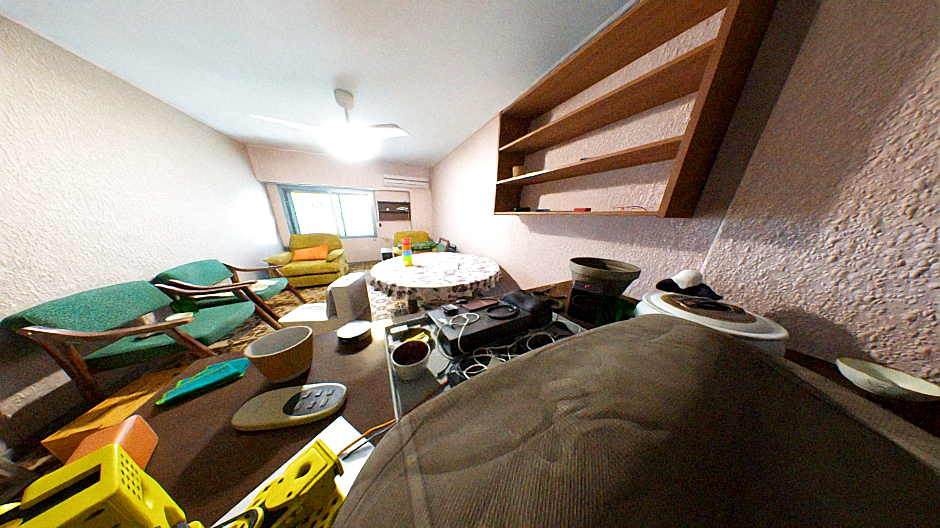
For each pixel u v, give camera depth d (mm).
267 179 2774
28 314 792
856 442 175
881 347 423
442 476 114
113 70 1256
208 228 1836
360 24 924
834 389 197
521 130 1380
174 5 852
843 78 425
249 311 1374
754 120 590
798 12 514
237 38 1010
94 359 895
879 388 373
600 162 818
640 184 858
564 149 1165
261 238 2656
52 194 964
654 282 855
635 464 123
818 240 470
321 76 1282
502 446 129
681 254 768
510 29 938
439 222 3606
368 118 1840
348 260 3774
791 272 505
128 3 846
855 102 417
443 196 3231
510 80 1292
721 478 136
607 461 122
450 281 1357
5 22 897
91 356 898
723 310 402
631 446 131
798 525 151
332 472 217
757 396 201
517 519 97
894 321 409
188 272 1447
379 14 877
